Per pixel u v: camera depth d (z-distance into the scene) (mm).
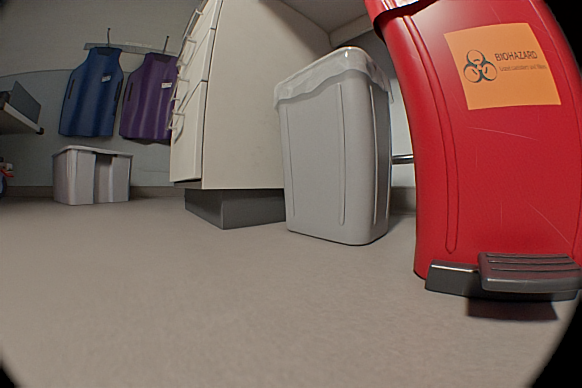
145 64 1355
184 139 501
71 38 820
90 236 272
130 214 578
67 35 773
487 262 73
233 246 319
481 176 106
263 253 287
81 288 112
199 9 561
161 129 1530
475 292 91
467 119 112
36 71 630
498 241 88
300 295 164
